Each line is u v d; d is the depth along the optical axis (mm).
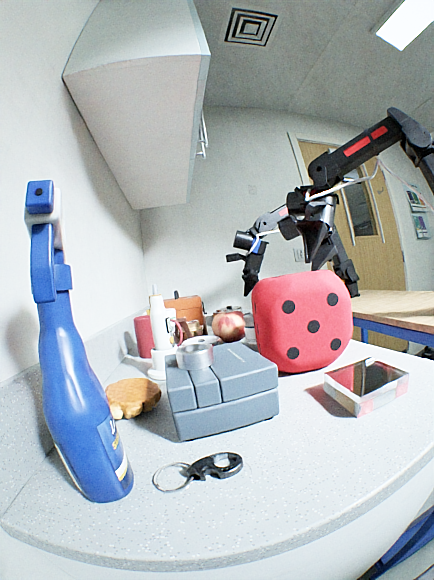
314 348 291
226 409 195
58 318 131
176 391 186
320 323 291
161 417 241
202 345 263
